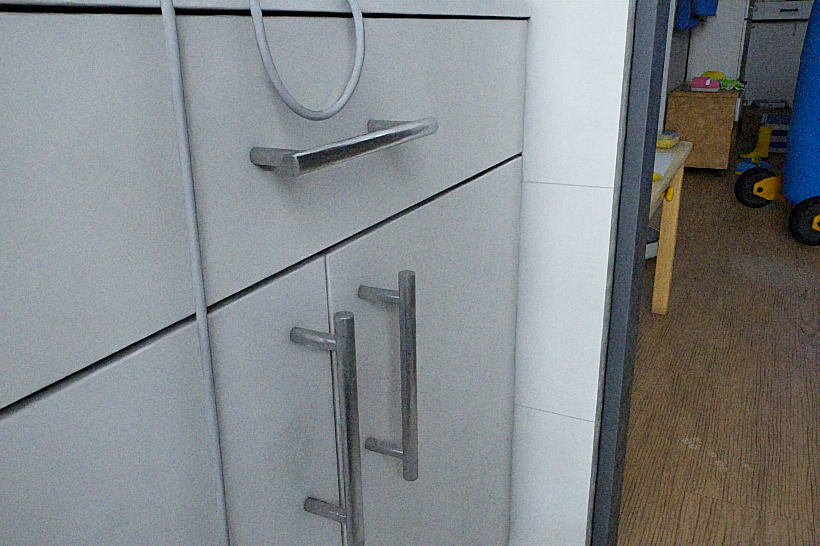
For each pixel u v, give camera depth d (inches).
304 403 18.12
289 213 16.42
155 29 12.17
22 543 11.17
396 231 21.52
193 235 12.90
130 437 12.91
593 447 35.30
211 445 14.26
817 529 44.20
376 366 21.53
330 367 19.05
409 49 20.69
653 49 29.80
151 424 13.35
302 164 13.68
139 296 12.66
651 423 56.37
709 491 48.01
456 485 29.78
